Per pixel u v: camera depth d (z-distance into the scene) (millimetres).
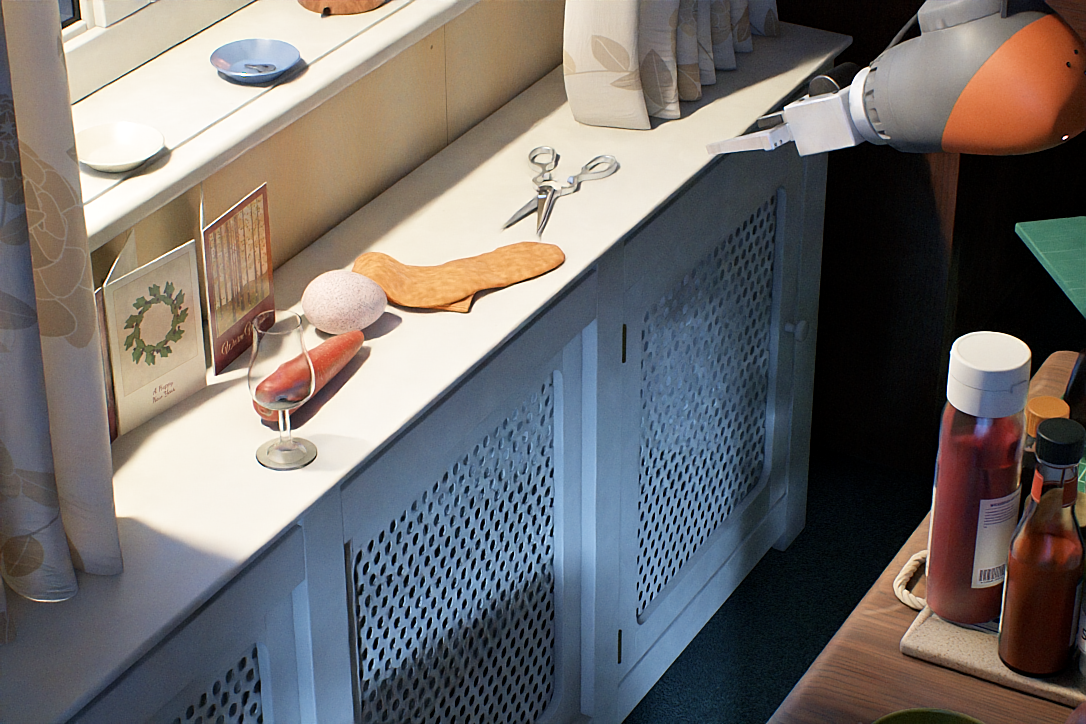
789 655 2943
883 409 3182
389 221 2425
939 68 2045
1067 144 3455
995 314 3355
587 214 2436
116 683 1842
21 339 1752
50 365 1823
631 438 2598
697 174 2525
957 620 1727
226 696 2332
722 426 2863
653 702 2866
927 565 1734
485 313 2263
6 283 1727
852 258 3099
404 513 2546
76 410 1831
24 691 1780
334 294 2192
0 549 1872
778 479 3046
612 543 2619
